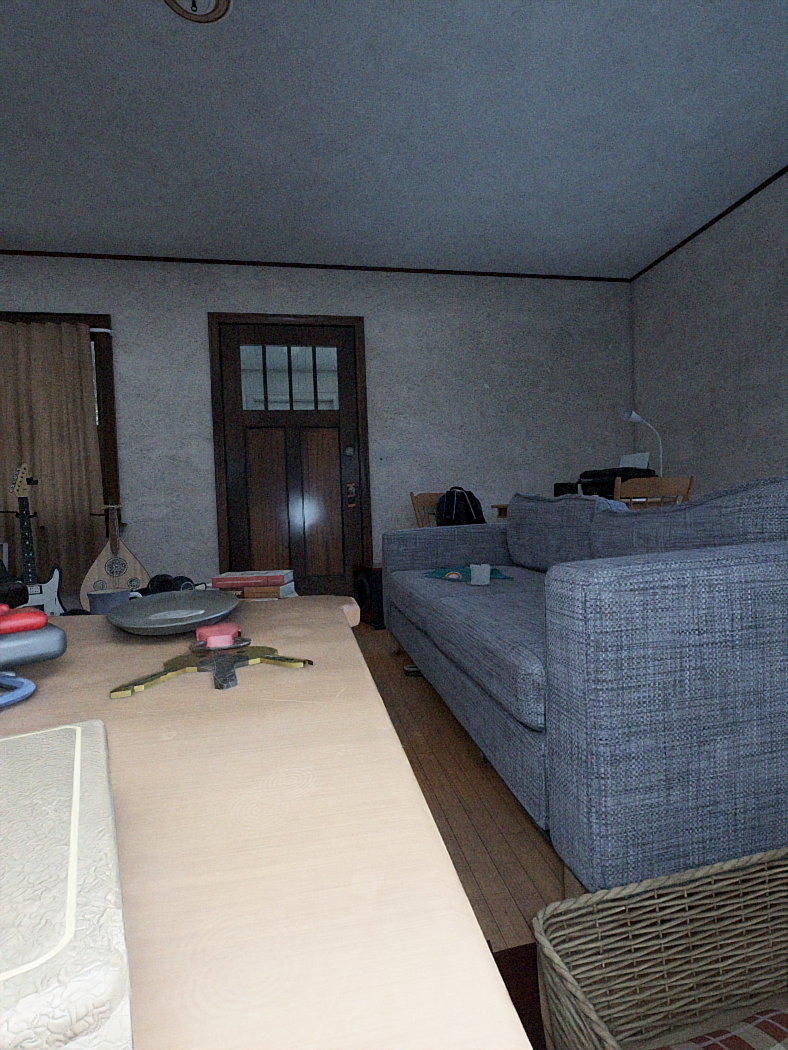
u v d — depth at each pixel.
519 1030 0.066
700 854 0.807
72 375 3.351
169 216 3.060
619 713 0.773
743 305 3.126
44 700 0.194
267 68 2.075
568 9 1.875
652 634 0.781
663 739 0.787
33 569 2.749
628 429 4.178
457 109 2.324
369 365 3.803
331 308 3.747
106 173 2.663
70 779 0.094
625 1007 0.696
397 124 2.400
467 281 3.920
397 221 3.201
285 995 0.071
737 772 0.817
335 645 0.260
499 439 3.989
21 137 2.395
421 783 1.392
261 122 2.358
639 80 2.201
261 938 0.081
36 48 1.951
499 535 2.657
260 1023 0.067
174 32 1.907
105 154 2.526
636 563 0.798
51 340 3.309
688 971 0.725
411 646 2.064
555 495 3.391
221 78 2.114
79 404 3.399
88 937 0.058
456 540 2.619
